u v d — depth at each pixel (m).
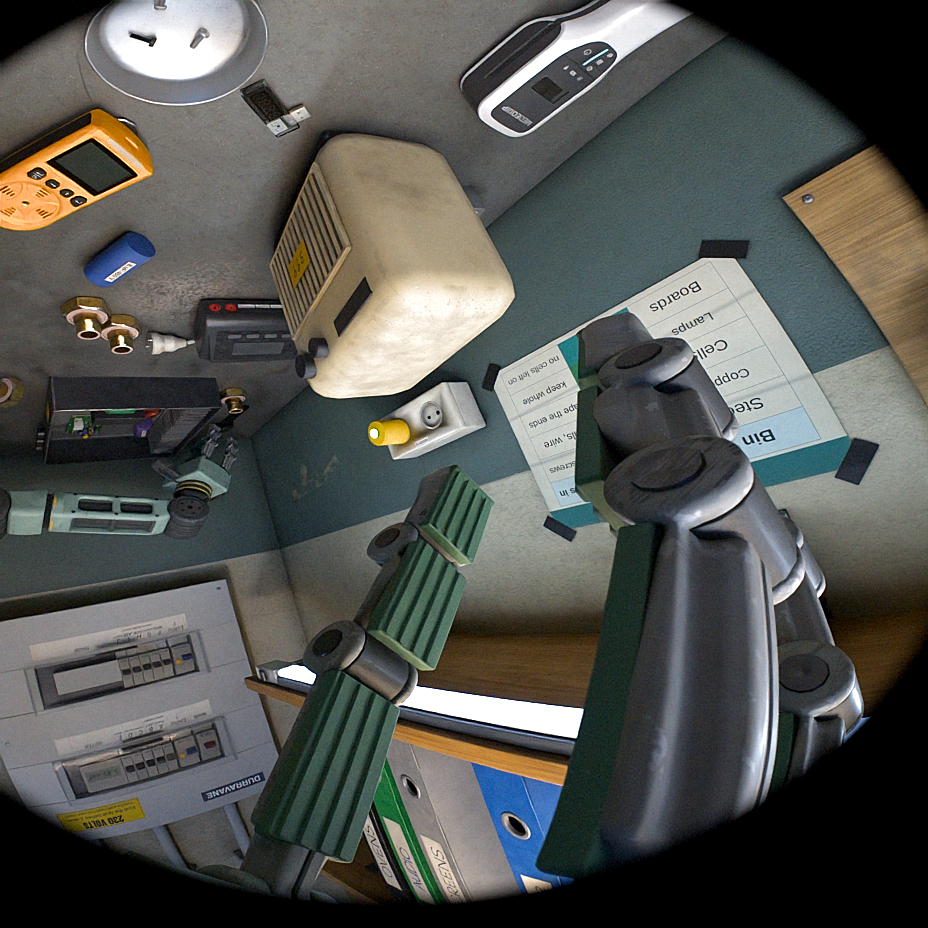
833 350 0.349
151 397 0.789
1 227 0.413
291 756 0.080
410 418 0.688
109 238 0.471
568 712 0.290
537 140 0.469
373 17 0.305
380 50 0.336
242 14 0.280
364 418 0.870
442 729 0.360
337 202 0.377
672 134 0.420
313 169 0.395
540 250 0.555
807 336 0.362
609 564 0.521
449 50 0.347
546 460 0.574
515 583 0.628
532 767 0.280
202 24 0.281
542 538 0.589
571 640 0.529
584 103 0.428
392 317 0.357
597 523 0.528
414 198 0.370
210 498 0.971
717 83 0.377
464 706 0.347
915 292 0.290
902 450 0.317
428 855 0.388
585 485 0.061
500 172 0.509
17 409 0.796
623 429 0.066
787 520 0.094
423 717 0.376
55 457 0.949
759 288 0.386
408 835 0.412
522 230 0.571
